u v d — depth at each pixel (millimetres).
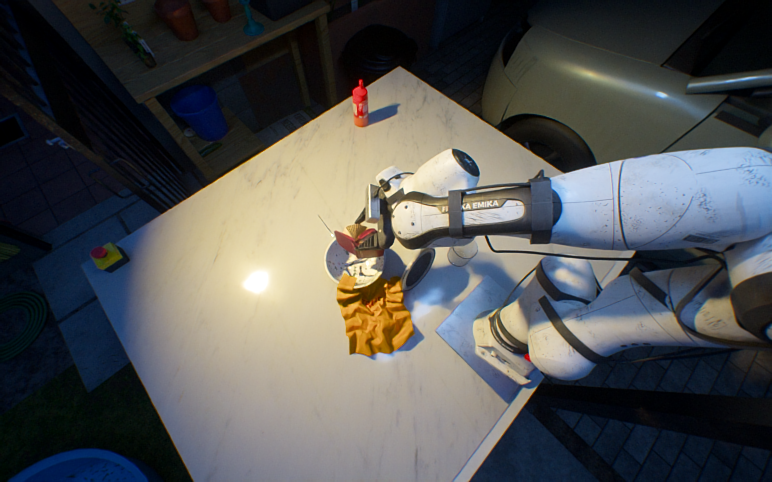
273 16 1389
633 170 304
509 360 779
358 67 1781
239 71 1863
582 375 494
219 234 1030
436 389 815
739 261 286
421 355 854
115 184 2026
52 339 1574
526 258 989
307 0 1456
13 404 1440
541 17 1474
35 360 1528
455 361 847
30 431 1389
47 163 2108
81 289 1693
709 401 660
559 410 1428
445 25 2499
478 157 1184
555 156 1578
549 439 1373
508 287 945
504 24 2876
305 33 1885
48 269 1748
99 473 1317
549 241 360
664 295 388
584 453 1352
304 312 909
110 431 1389
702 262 1340
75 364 1518
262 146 1802
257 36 1361
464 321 887
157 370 837
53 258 1779
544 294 561
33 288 1699
